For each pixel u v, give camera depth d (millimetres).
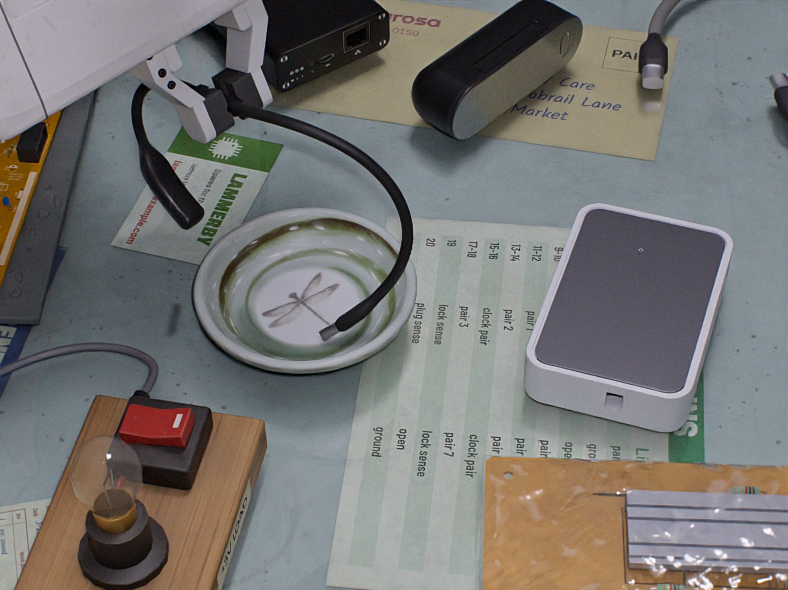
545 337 714
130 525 623
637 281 735
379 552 681
